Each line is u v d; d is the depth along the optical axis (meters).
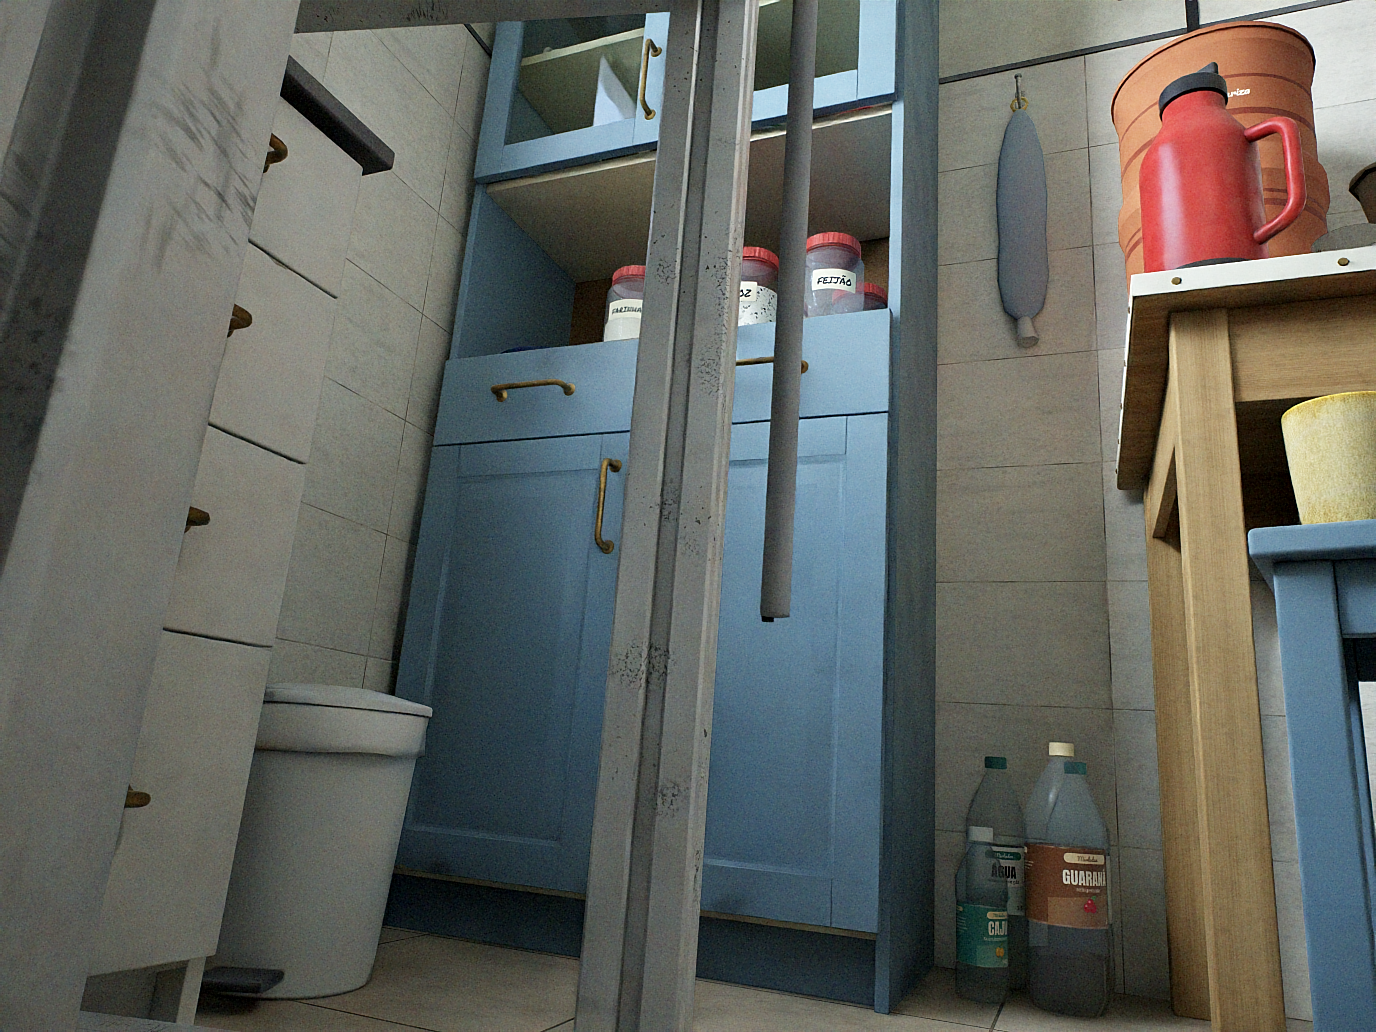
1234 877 0.802
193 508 0.714
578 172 1.677
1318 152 1.548
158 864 0.719
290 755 1.024
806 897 1.168
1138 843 1.383
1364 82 1.550
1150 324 0.976
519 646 1.423
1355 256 0.863
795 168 0.259
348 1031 0.895
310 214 0.885
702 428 0.410
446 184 1.727
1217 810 0.819
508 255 1.814
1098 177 1.679
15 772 0.064
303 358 0.871
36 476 0.066
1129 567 1.488
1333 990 0.562
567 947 1.320
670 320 0.426
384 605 1.537
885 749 1.199
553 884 1.299
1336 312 0.895
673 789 0.371
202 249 0.081
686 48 0.465
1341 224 1.505
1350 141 1.534
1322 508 0.679
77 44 0.076
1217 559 0.872
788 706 1.242
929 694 1.486
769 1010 1.096
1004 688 1.510
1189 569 0.879
